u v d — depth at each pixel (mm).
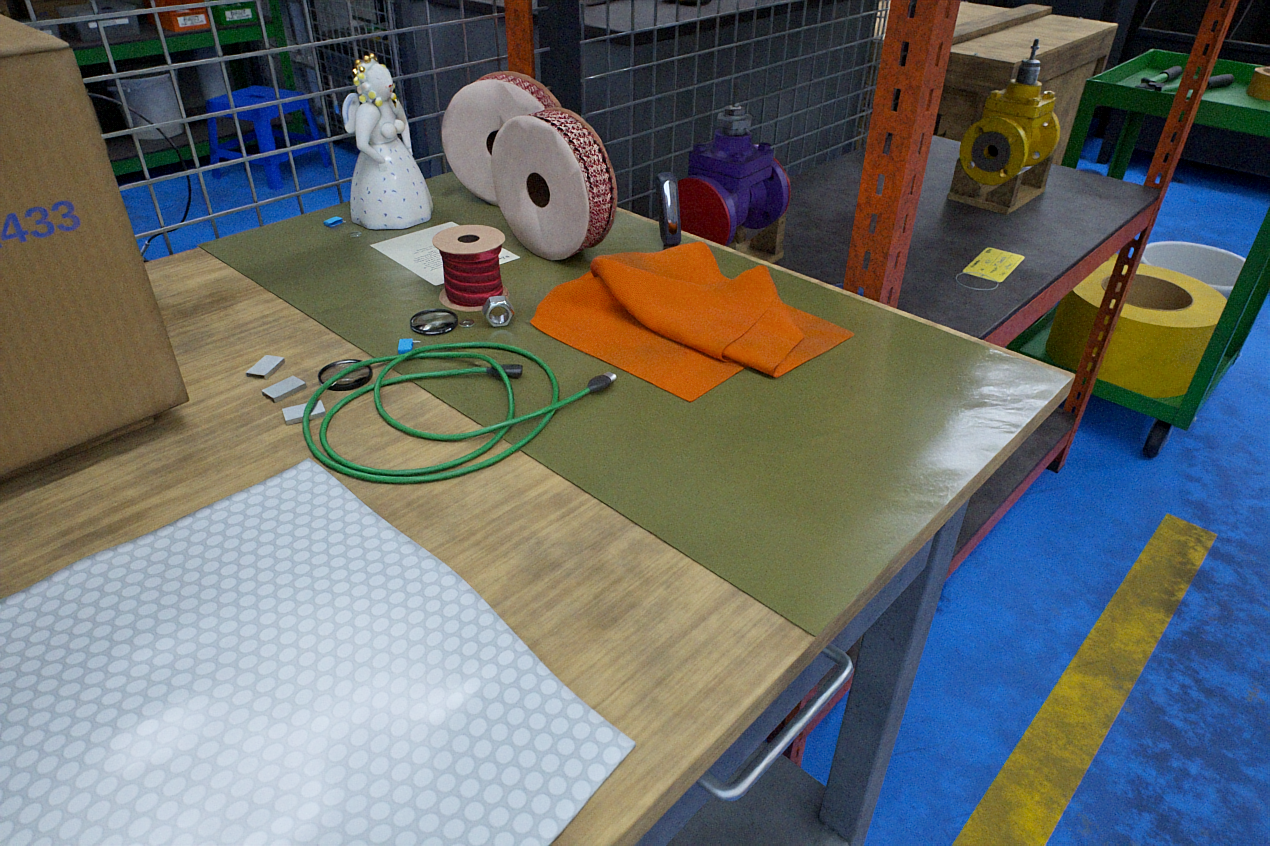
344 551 520
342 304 786
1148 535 1822
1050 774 1357
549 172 816
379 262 861
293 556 516
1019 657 1548
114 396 574
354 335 740
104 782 394
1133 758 1383
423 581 501
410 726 421
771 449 616
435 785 395
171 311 772
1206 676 1520
